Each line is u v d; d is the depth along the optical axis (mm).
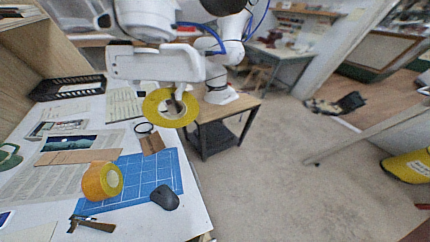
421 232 917
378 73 2369
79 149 535
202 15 248
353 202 1044
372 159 1340
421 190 1127
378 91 2406
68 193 416
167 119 309
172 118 318
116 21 206
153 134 573
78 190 422
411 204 1045
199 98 853
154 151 529
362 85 2565
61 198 406
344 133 1598
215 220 934
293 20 1799
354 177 1195
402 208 1023
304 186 1124
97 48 2001
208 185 1107
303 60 1695
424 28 4118
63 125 600
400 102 2152
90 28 1753
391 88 2508
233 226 912
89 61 2210
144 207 395
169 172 473
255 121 1712
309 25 1656
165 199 397
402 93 2376
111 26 221
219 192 1070
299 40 1824
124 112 698
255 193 1072
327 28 1508
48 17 662
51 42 748
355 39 1354
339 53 1479
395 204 1042
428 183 1174
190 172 479
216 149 1214
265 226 917
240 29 529
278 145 1437
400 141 1314
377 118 1829
